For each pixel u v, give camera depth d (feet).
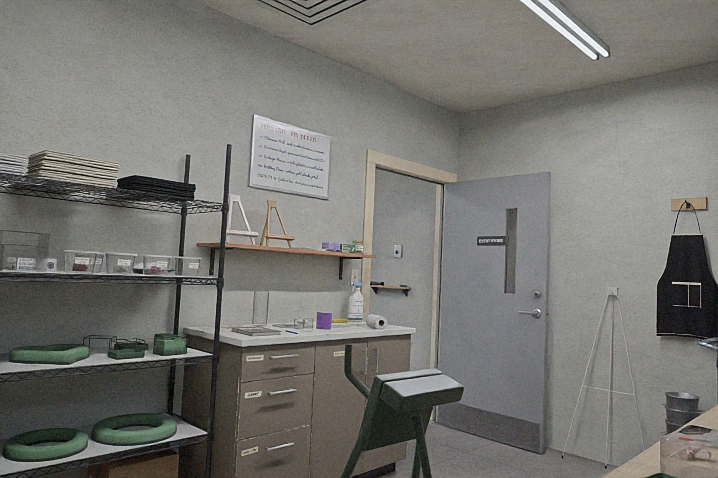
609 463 12.075
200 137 9.762
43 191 7.864
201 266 9.733
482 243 14.096
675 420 10.579
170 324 9.293
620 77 12.396
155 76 9.176
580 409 12.622
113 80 8.672
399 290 16.819
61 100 8.117
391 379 1.194
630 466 3.259
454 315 14.566
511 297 13.359
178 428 8.294
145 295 8.988
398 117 13.770
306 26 10.503
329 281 11.966
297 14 9.986
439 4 9.454
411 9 9.678
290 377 8.864
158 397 9.118
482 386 13.749
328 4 9.518
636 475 3.109
